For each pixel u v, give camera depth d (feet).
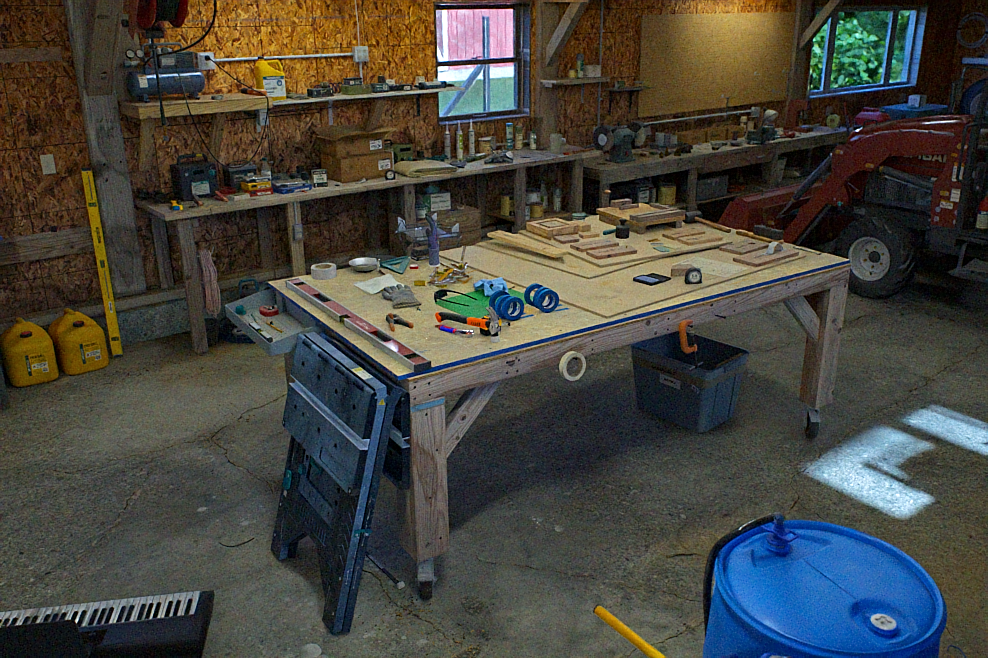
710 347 16.066
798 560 6.833
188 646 9.903
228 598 11.118
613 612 10.826
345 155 20.399
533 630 10.524
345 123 21.689
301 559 11.888
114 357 18.618
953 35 39.198
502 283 12.567
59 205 18.126
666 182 29.753
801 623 6.177
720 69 29.820
